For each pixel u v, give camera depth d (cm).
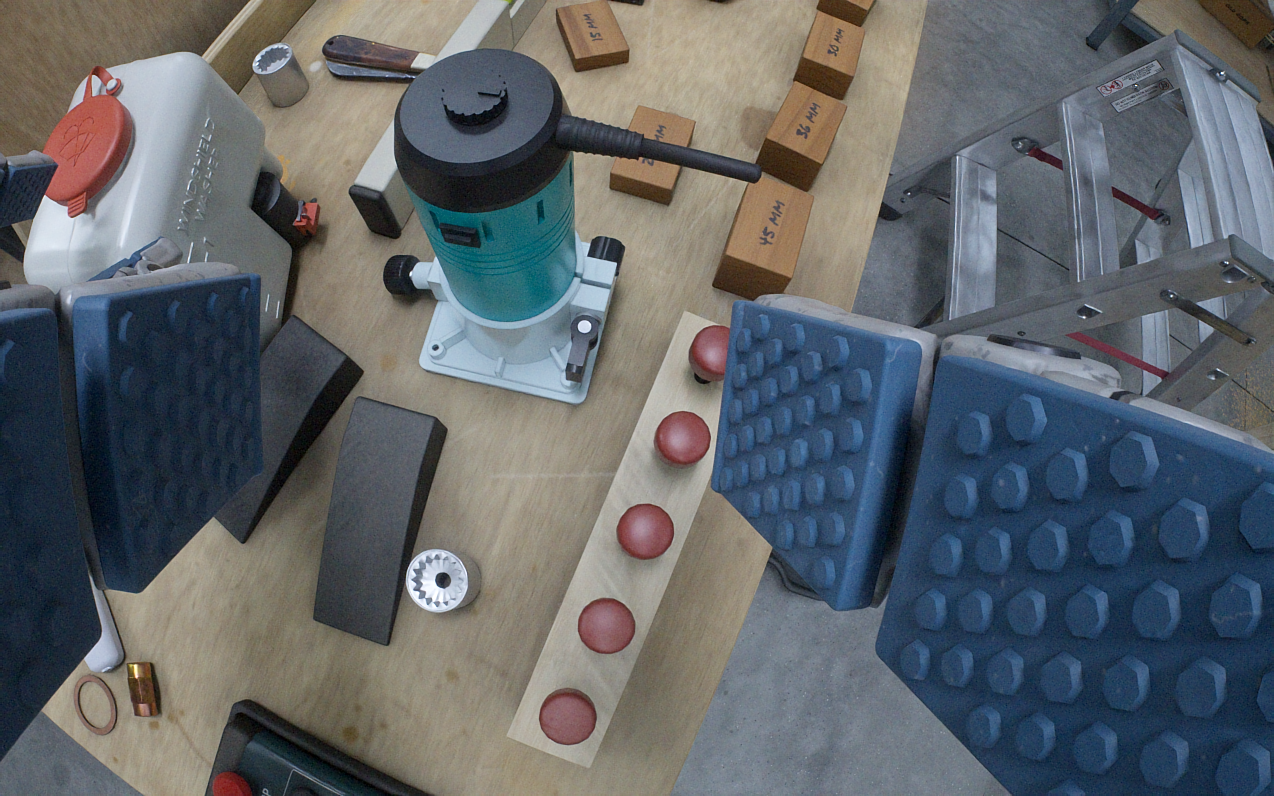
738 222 37.1
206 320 5.5
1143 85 76.5
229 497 6.3
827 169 43.7
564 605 32.1
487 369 37.8
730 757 111.5
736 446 7.8
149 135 22.4
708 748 111.7
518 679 34.8
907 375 5.1
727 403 8.1
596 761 34.0
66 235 21.4
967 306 103.5
